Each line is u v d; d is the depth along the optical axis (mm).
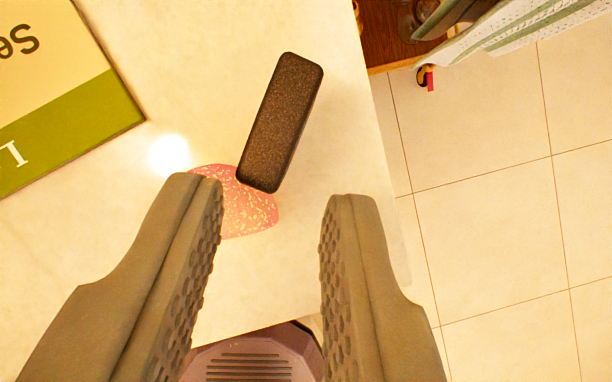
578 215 1156
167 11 118
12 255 125
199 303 58
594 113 1105
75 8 112
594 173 1137
